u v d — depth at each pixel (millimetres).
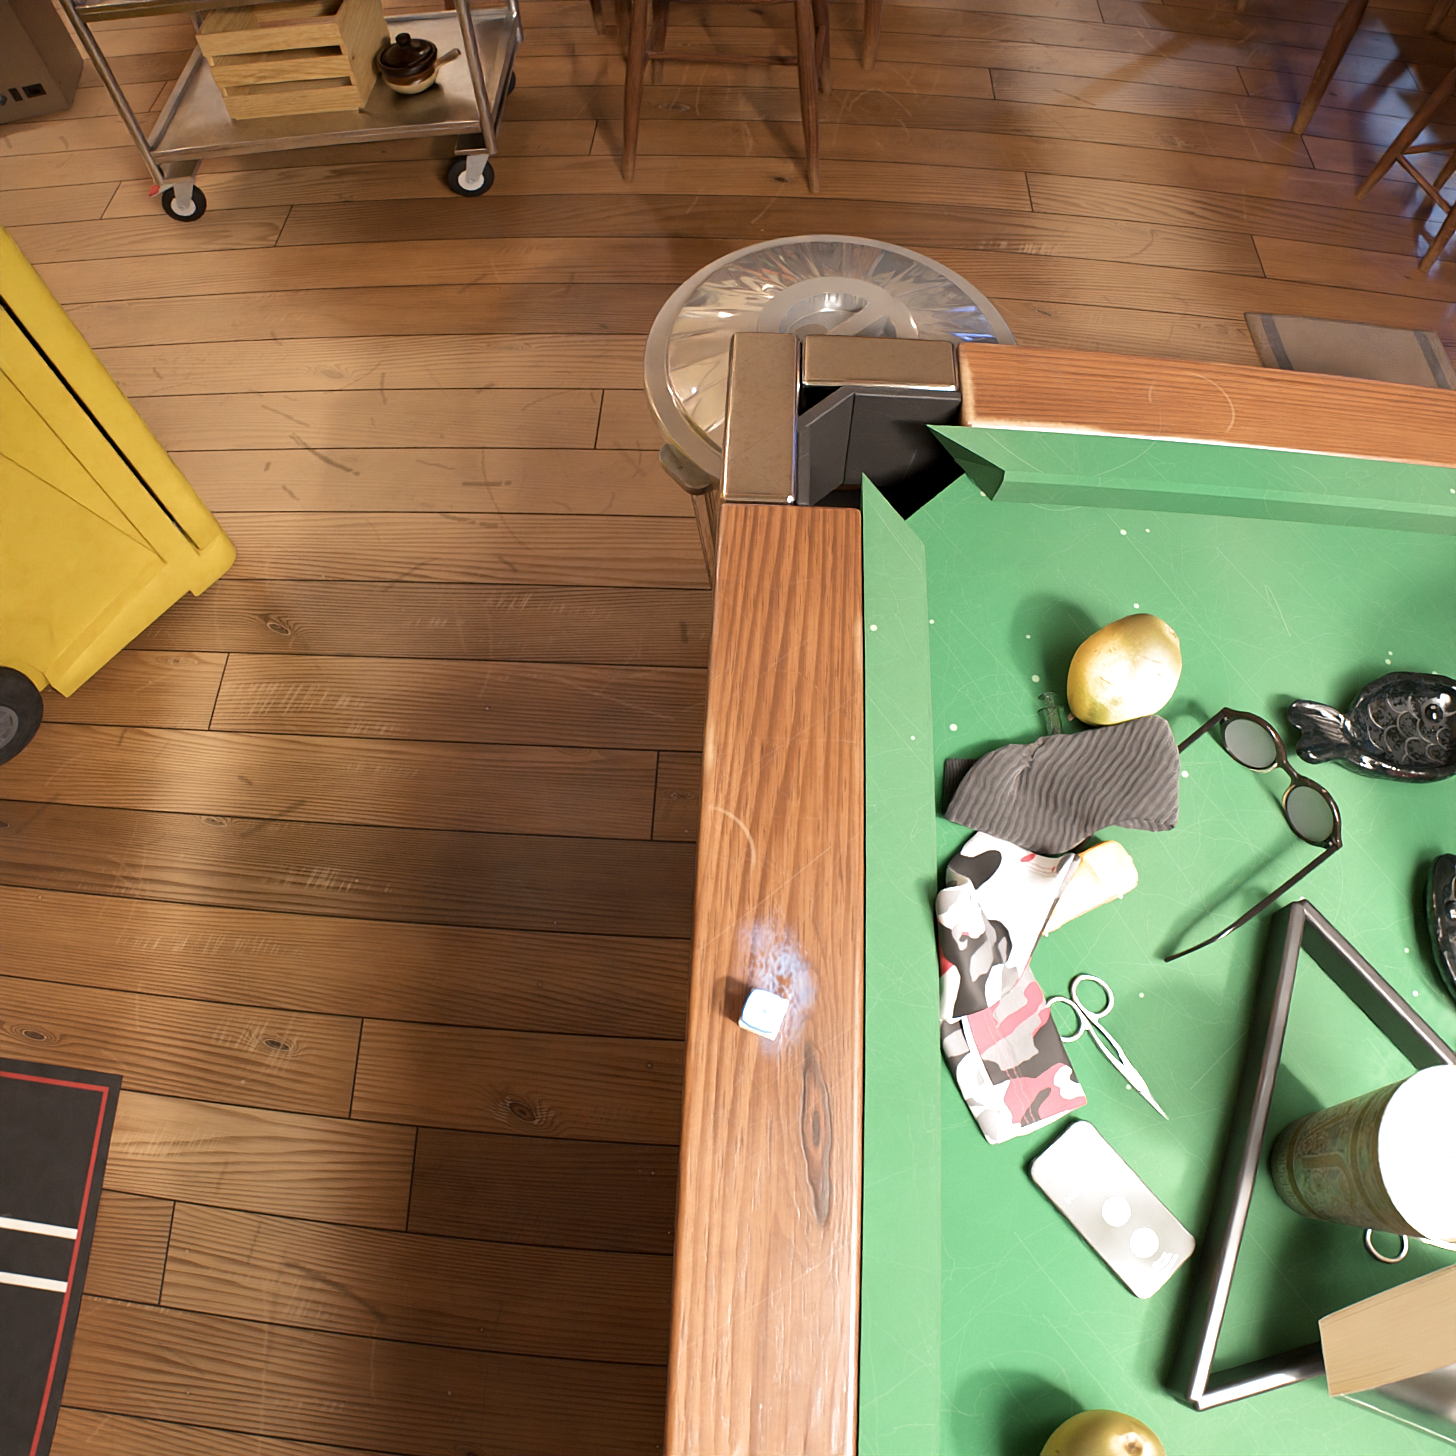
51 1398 1158
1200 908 677
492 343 1927
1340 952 630
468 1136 1330
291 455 1815
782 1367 525
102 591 1542
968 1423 543
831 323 1267
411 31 2096
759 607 728
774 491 769
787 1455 504
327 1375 1190
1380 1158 468
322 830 1512
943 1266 583
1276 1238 584
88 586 1513
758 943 628
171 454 1822
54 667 1540
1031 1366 557
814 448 836
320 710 1597
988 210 2104
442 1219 1282
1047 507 816
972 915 625
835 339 836
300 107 1950
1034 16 2466
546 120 2240
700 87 2293
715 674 706
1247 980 656
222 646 1646
